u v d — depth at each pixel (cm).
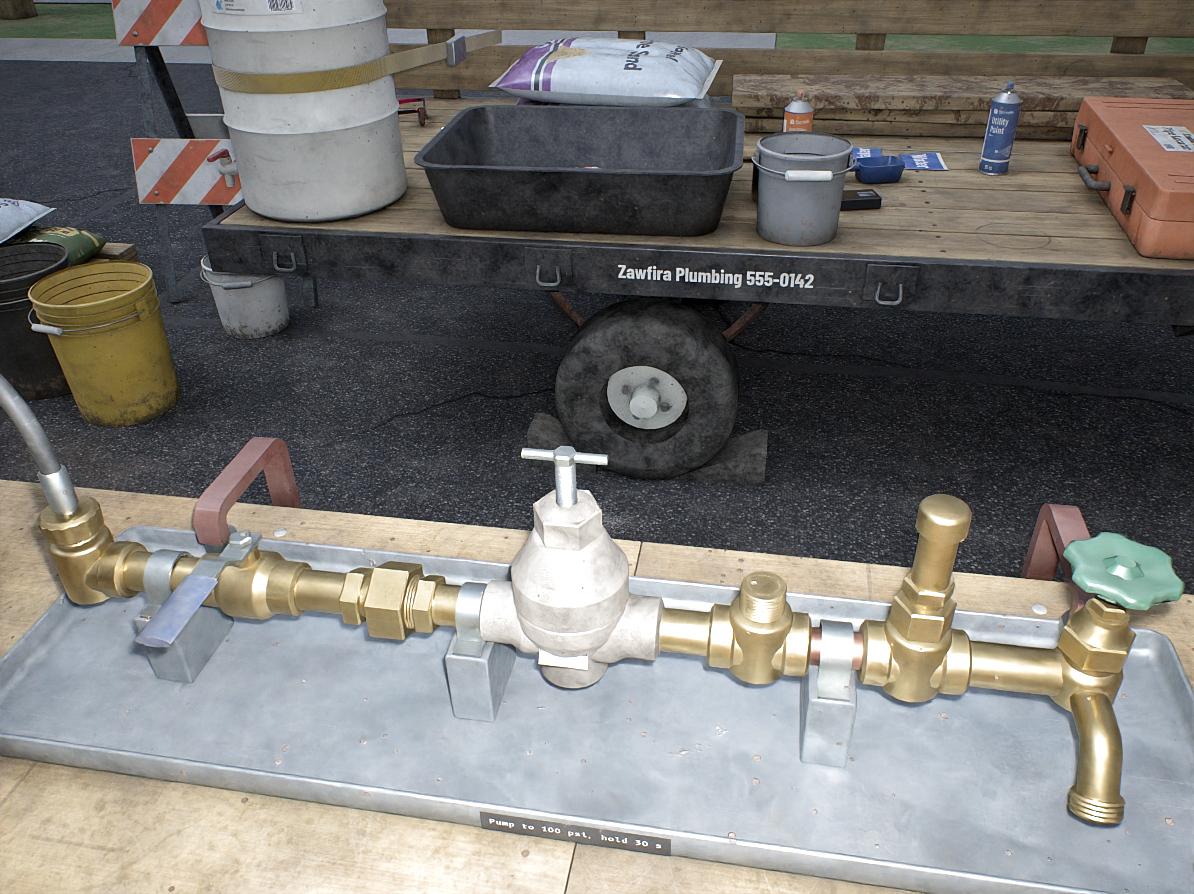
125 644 68.4
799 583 72.9
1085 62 266.1
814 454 240.6
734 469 228.0
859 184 227.0
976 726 60.7
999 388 266.2
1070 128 251.7
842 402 261.5
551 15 284.1
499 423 256.0
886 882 51.5
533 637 56.6
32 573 75.7
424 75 300.5
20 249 274.4
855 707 55.2
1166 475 230.0
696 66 259.0
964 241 195.2
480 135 236.0
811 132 198.7
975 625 67.0
